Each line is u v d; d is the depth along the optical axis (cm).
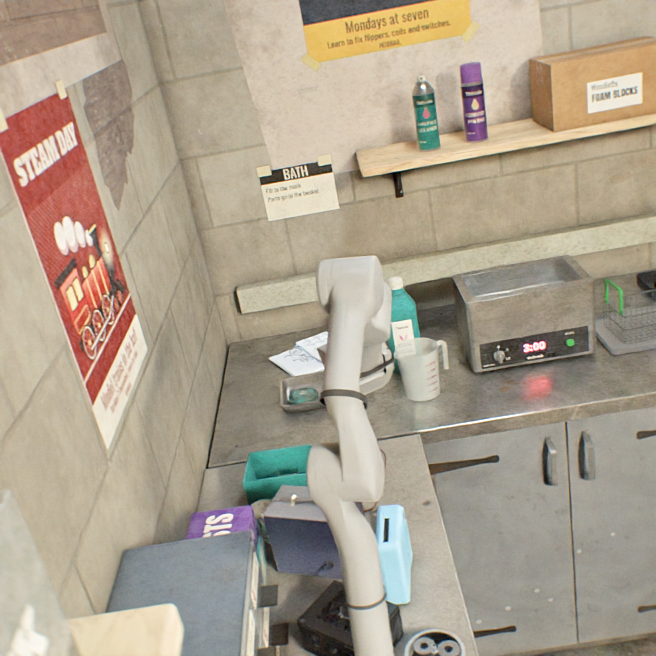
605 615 204.1
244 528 133.2
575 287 181.8
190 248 205.1
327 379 84.6
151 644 40.9
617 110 189.2
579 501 187.9
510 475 184.1
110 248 134.4
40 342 98.8
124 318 135.4
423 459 164.2
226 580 105.0
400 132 210.1
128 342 135.2
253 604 112.4
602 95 187.4
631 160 215.2
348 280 90.0
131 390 132.8
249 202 217.3
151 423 141.2
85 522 102.9
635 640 216.8
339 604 122.6
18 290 95.0
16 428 88.0
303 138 210.1
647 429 179.6
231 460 177.0
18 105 105.2
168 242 180.7
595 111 188.9
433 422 176.2
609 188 218.4
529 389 181.5
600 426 178.9
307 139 210.2
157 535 133.0
